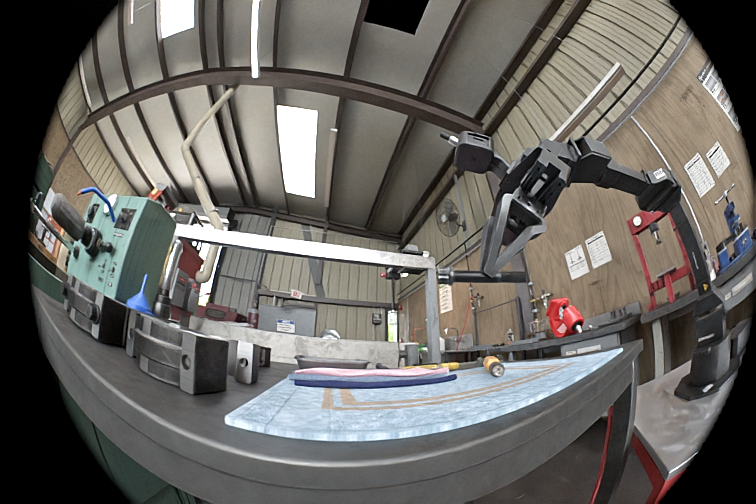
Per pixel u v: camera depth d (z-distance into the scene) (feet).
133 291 1.144
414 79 10.755
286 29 7.559
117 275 0.924
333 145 12.516
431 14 7.128
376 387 0.792
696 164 1.371
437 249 17.056
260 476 0.168
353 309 21.556
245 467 0.167
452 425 0.357
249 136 14.352
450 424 0.358
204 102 10.466
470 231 13.002
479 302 10.042
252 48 6.301
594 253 4.938
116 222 1.048
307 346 2.651
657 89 1.904
